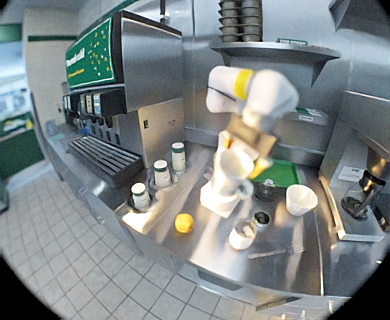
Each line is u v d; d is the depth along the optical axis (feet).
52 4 3.188
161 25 2.206
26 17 2.595
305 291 0.636
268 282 0.831
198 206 1.840
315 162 2.441
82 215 4.195
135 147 2.606
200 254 1.200
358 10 1.006
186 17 2.778
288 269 0.899
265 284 0.820
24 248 2.087
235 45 1.833
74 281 1.971
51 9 3.406
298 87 2.227
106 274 2.468
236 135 1.100
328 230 1.158
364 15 1.022
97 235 3.582
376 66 1.295
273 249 1.150
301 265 0.893
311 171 2.343
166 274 2.765
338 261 0.760
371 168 0.943
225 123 3.314
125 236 2.397
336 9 1.292
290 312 1.004
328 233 1.121
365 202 0.870
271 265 0.987
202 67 3.087
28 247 2.201
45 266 1.967
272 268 0.955
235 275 0.958
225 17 1.774
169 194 2.053
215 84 1.439
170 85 2.858
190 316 1.744
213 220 1.616
